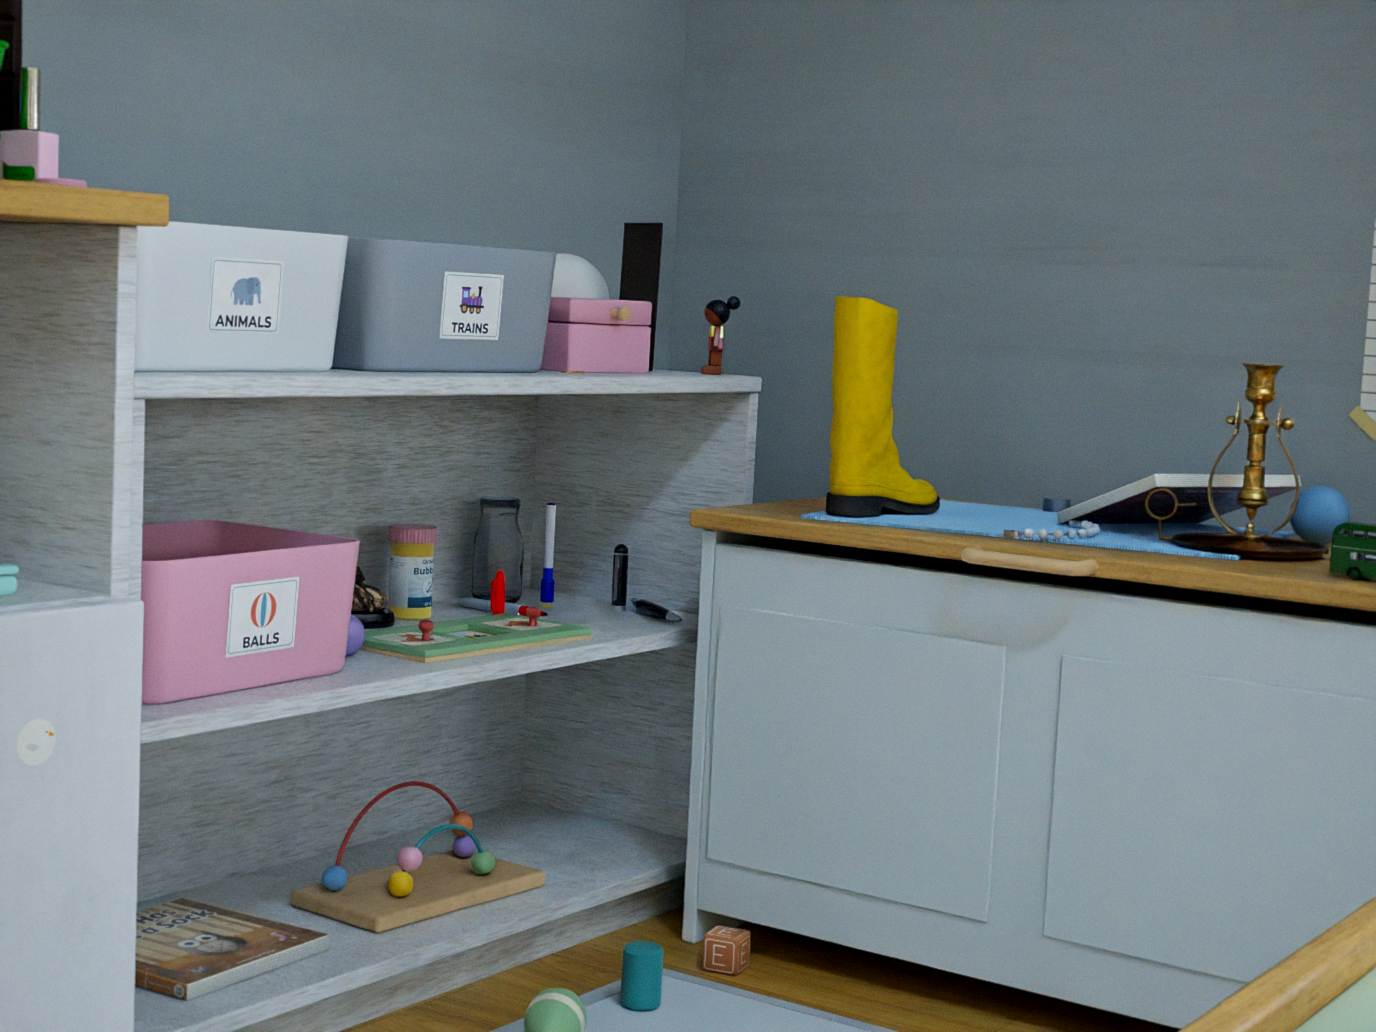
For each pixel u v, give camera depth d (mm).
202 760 2166
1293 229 2342
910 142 2610
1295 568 1961
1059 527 2200
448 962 2087
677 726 2471
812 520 2182
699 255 2801
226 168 2152
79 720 1536
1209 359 2405
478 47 2455
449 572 2459
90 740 1547
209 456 2133
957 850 2090
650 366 2395
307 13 2225
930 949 2118
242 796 2218
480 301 2064
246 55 2160
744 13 2740
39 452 1614
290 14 2205
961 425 2591
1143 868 1978
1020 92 2522
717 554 2241
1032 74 2512
